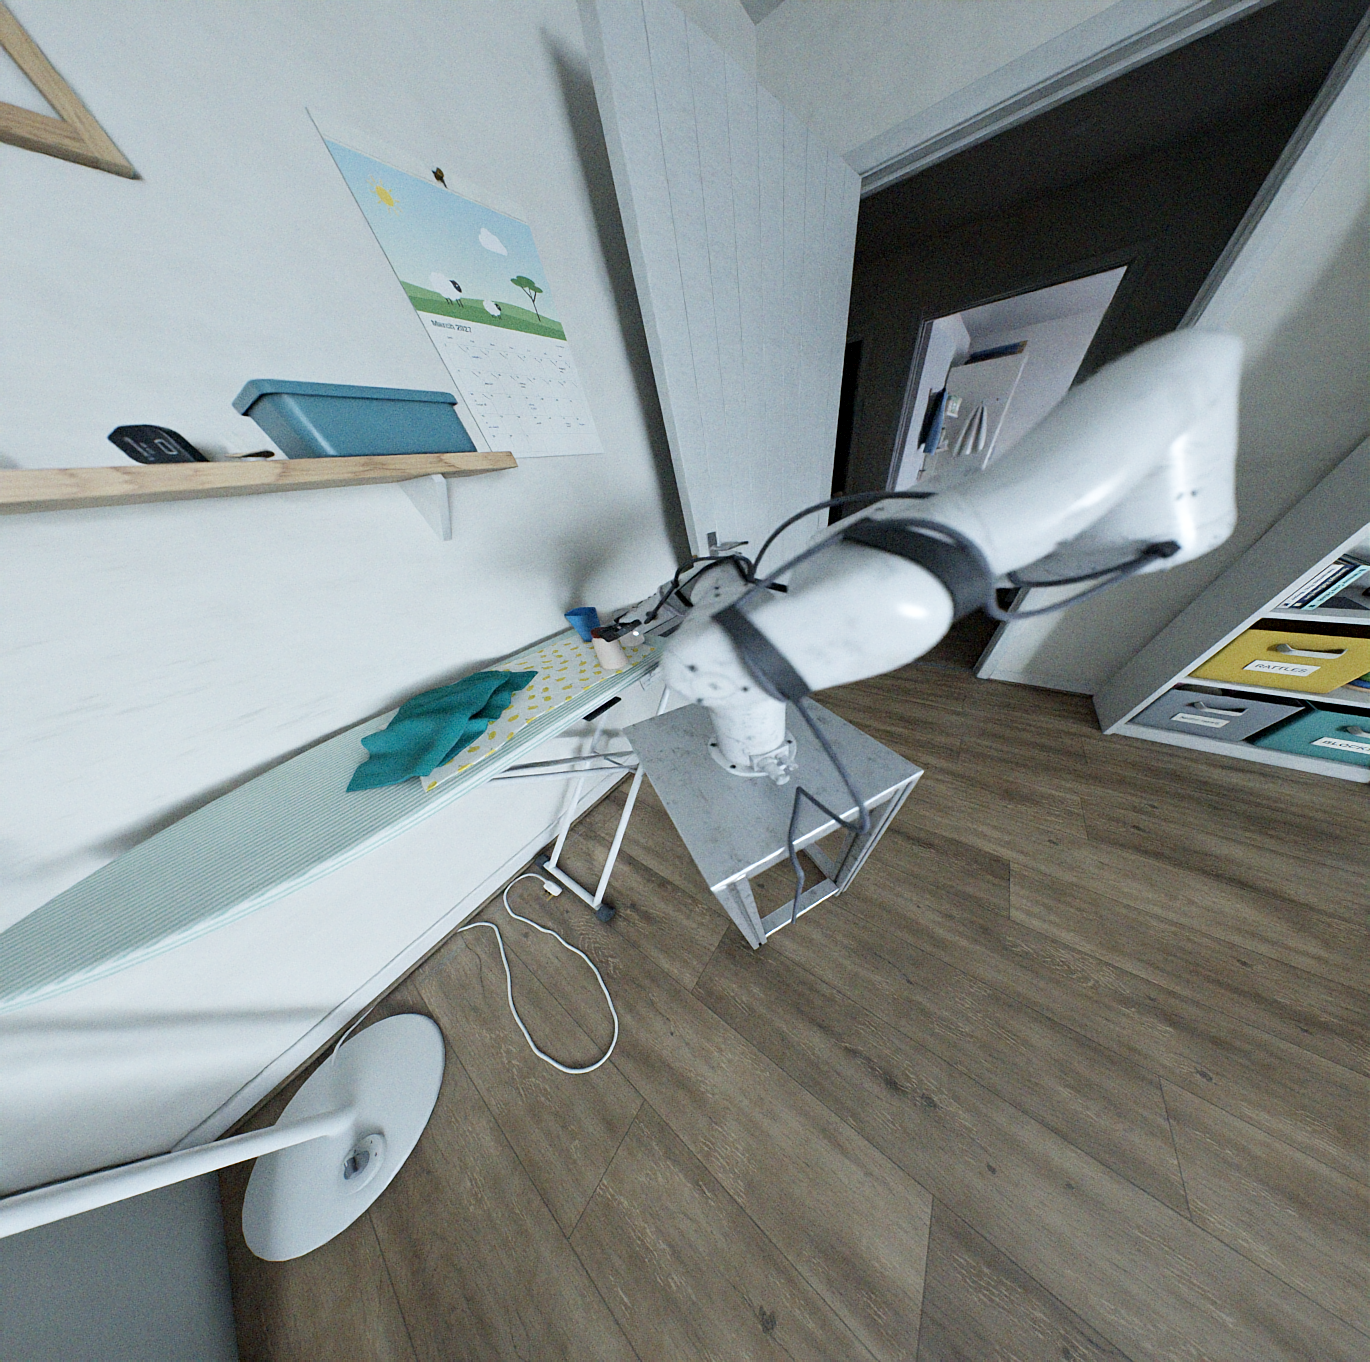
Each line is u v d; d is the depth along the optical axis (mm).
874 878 974
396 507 600
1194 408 158
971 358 3277
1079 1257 502
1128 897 871
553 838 1184
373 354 523
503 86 539
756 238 765
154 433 349
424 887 876
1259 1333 449
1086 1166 563
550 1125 658
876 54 782
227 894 363
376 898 790
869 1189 566
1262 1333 449
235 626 503
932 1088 647
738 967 834
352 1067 739
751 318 841
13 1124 490
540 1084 705
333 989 780
